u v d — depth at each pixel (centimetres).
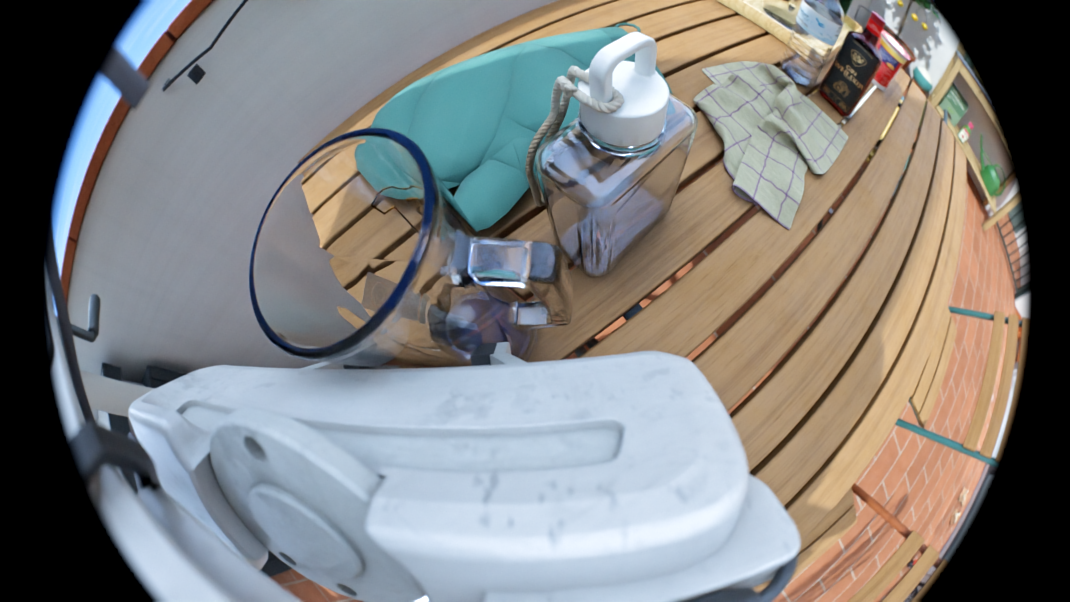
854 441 20.4
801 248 96.7
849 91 24.4
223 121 27.6
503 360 13.4
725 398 24.1
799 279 25.2
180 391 7.9
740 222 102.2
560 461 6.5
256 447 5.2
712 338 95.1
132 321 30.3
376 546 5.3
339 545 5.0
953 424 58.7
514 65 29.9
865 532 62.5
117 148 13.5
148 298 32.3
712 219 27.7
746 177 27.1
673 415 7.0
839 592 55.1
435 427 7.5
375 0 29.2
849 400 21.6
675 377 8.7
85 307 16.6
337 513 5.1
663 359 10.0
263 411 5.3
